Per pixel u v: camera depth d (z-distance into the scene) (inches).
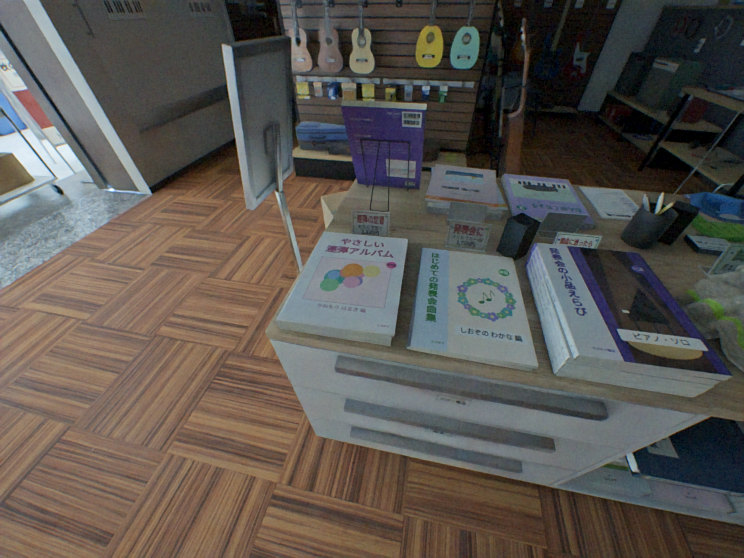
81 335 55.37
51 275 68.14
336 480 38.33
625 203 36.23
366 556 32.84
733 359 19.87
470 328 21.34
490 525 34.85
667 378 17.25
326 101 98.90
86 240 78.69
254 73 22.55
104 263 71.40
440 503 36.49
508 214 34.53
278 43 24.13
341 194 72.48
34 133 109.43
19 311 59.79
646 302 20.31
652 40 144.82
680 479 24.48
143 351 52.83
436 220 33.51
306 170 106.20
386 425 31.22
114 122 83.48
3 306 60.81
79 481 37.87
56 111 83.19
